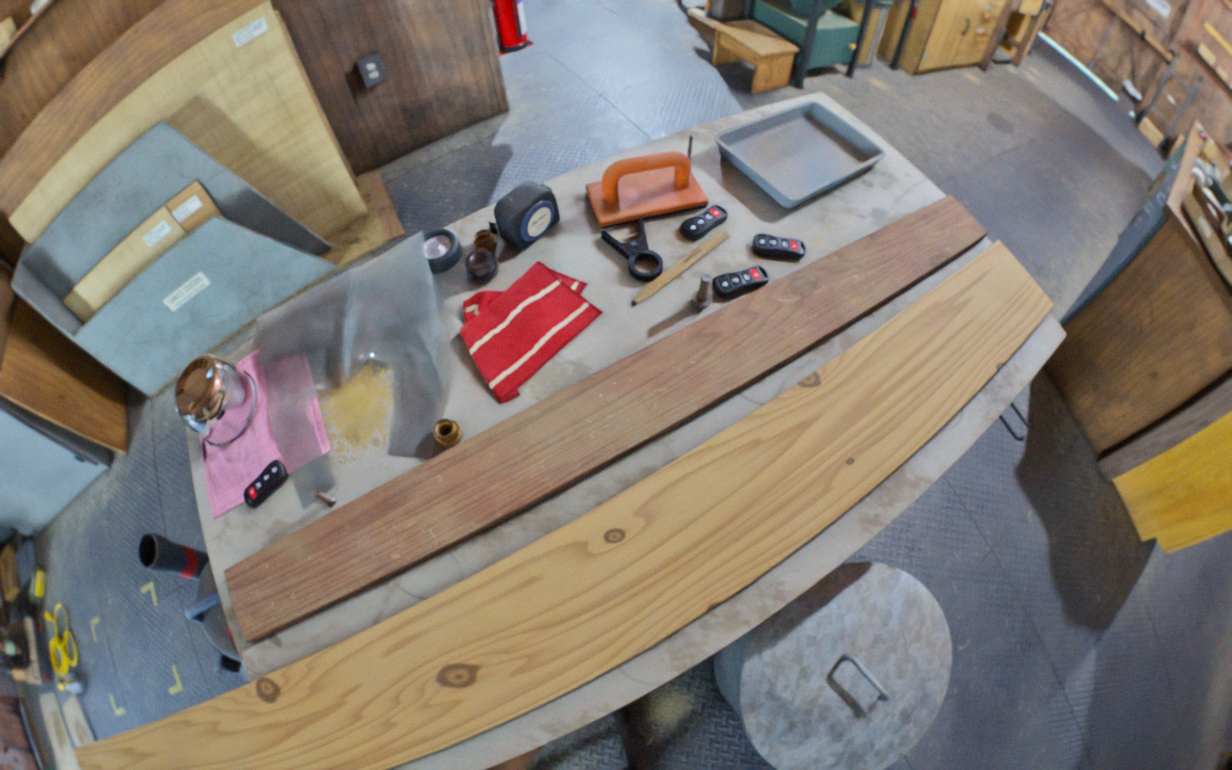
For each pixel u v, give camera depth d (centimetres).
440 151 201.7
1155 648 94.4
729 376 53.9
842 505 47.5
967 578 121.1
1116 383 116.2
